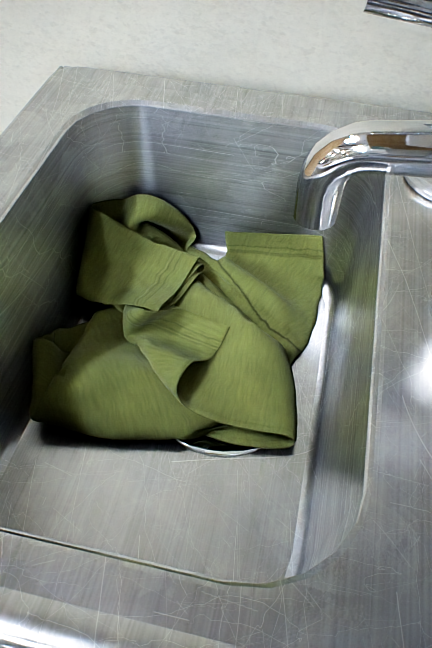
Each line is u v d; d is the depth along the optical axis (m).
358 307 0.379
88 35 0.519
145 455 0.396
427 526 0.242
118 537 0.360
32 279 0.406
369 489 0.253
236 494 0.380
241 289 0.483
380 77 0.491
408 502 0.248
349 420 0.320
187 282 0.468
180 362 0.404
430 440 0.268
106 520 0.367
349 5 0.457
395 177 0.396
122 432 0.393
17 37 0.534
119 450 0.398
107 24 0.508
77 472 0.387
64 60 0.541
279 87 0.516
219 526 0.366
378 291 0.331
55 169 0.420
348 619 0.218
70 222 0.451
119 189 0.494
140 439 0.397
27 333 0.408
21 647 0.211
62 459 0.393
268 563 0.352
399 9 0.215
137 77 0.472
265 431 0.393
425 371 0.293
